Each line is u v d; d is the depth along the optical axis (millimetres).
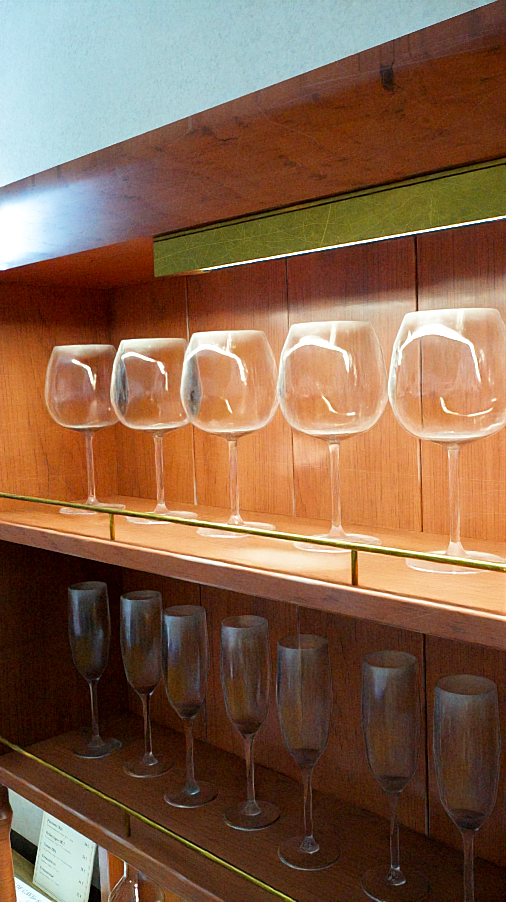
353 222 591
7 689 1071
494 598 573
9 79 1342
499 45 469
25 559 1082
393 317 823
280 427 944
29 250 870
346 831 859
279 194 624
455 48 486
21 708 1085
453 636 556
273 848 833
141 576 1151
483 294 754
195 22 1031
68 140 1242
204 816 899
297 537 658
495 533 766
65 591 1124
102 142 1184
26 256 879
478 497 775
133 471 1143
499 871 781
